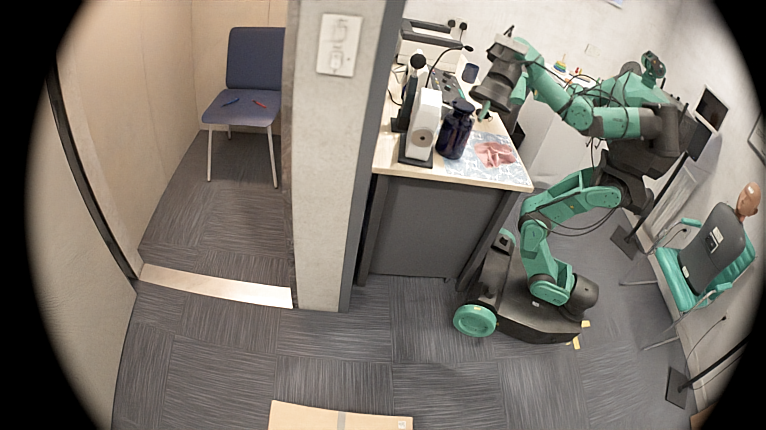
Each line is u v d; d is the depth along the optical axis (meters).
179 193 1.798
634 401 1.348
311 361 1.340
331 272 1.307
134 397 0.941
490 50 0.895
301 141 0.888
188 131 2.037
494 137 1.426
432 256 1.600
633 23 1.883
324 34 0.681
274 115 1.727
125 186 1.301
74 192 0.768
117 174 1.211
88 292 0.849
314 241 1.174
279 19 1.767
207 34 1.748
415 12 1.954
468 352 1.508
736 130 1.324
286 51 0.705
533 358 1.524
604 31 1.975
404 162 1.162
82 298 0.800
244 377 1.208
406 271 1.674
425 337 1.531
